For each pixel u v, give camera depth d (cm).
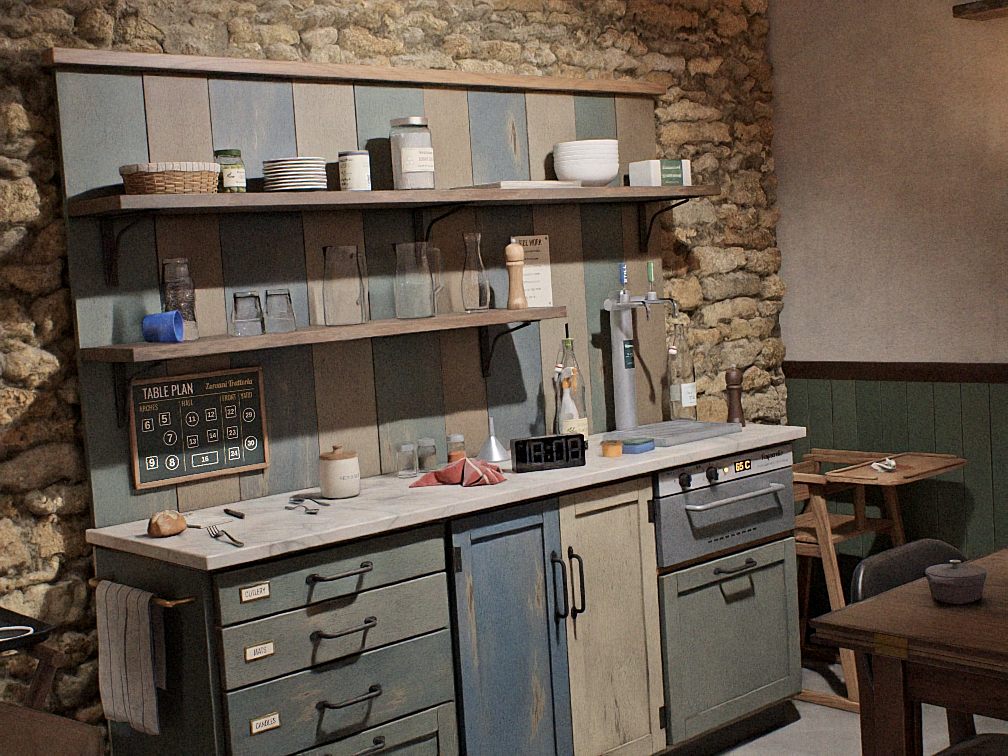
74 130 307.5
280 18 350.3
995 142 429.8
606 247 423.4
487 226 390.5
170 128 323.1
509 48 403.1
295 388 347.8
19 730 199.2
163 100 321.8
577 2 424.4
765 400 486.8
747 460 393.8
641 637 366.4
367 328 331.8
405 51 380.1
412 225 372.1
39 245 309.9
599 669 355.7
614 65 433.0
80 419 318.3
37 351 309.4
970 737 270.9
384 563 307.3
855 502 437.8
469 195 352.9
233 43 343.5
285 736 290.4
